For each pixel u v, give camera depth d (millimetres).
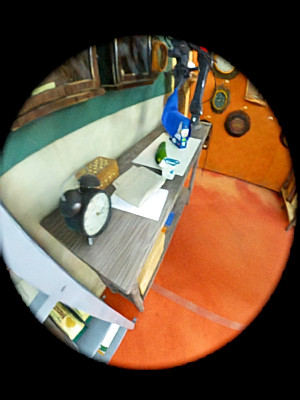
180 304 864
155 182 470
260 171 1535
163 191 456
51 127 342
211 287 922
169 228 1049
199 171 1914
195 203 1494
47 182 393
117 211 404
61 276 158
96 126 498
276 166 1391
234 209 1408
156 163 577
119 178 511
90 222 294
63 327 330
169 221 1090
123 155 645
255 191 1587
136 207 411
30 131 296
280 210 1354
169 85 912
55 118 344
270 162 1410
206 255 1090
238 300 839
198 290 917
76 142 444
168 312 837
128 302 889
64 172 437
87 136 477
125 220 379
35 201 373
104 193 317
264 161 1446
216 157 1739
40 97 214
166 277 994
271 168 1439
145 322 804
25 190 338
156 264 853
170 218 1109
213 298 871
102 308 292
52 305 156
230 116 1381
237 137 1450
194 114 834
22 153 295
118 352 687
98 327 376
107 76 381
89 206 280
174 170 481
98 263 299
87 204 262
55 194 429
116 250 320
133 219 381
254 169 1564
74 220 266
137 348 704
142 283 646
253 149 1445
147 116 804
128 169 559
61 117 358
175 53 447
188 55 497
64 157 421
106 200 338
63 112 358
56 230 364
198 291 912
